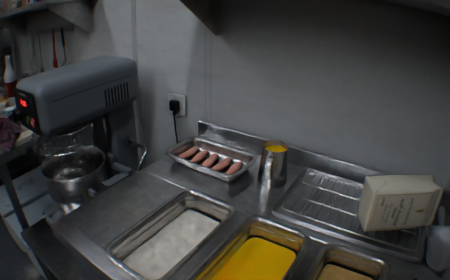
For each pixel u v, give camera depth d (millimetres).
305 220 731
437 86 654
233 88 1014
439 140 697
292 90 902
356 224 709
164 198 808
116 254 645
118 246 652
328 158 900
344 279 603
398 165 794
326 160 906
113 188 838
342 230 665
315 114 890
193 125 1171
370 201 616
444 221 687
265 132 1009
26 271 1489
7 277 1407
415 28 634
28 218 1424
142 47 1169
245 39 922
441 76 638
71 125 890
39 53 1702
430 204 597
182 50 1068
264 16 858
